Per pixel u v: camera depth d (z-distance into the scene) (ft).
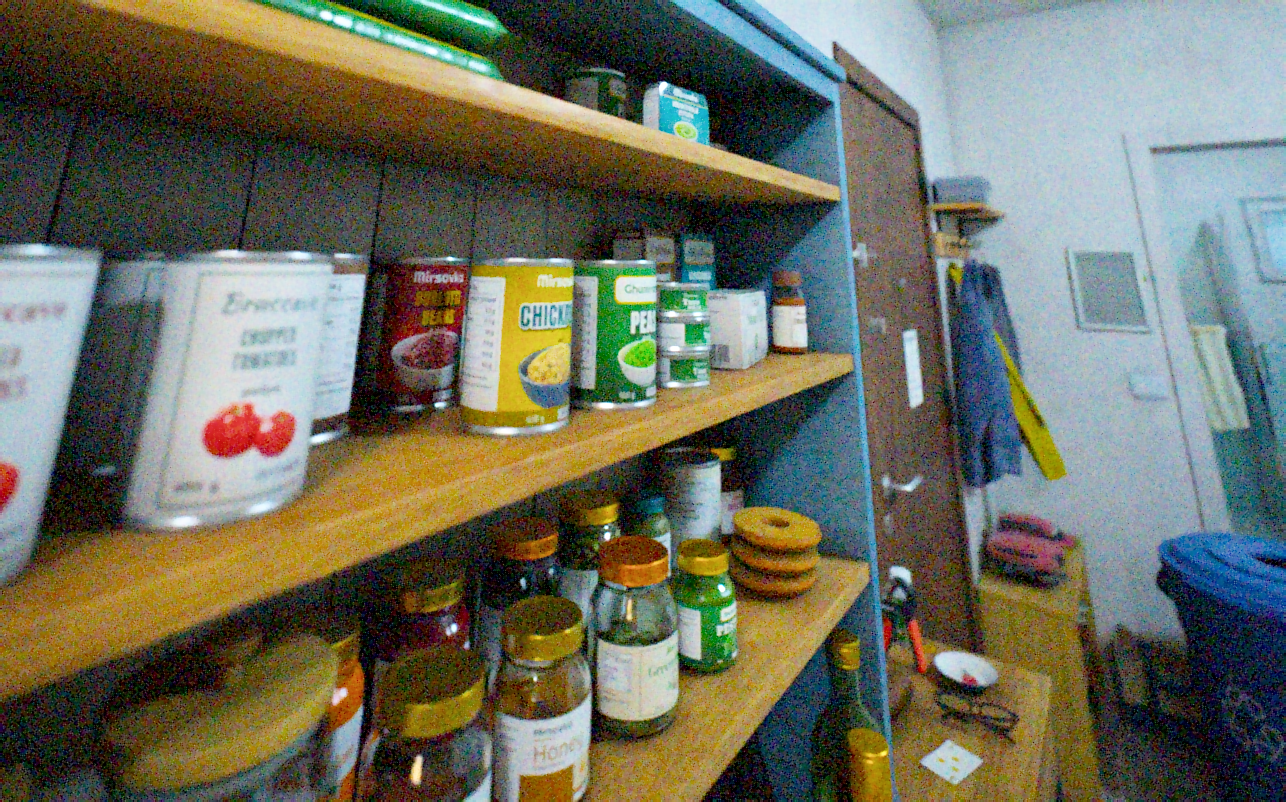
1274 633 5.705
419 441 1.321
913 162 8.196
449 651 1.321
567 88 2.481
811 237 2.981
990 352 7.887
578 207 2.637
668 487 2.545
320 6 1.131
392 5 1.290
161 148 1.475
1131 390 8.828
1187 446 8.390
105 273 1.147
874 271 6.108
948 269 8.971
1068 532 8.858
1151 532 8.395
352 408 1.605
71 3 0.770
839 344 2.803
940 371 7.664
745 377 2.142
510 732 1.359
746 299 2.400
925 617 5.771
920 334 7.160
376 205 1.898
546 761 1.341
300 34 0.980
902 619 4.553
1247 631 5.842
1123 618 8.358
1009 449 7.565
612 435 1.423
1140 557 8.399
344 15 1.167
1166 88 9.377
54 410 0.784
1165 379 8.641
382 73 1.087
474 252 2.164
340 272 1.367
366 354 1.633
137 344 1.135
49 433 0.778
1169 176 16.418
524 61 2.504
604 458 1.391
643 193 2.739
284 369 0.979
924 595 5.845
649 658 1.614
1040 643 6.888
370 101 1.224
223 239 1.551
